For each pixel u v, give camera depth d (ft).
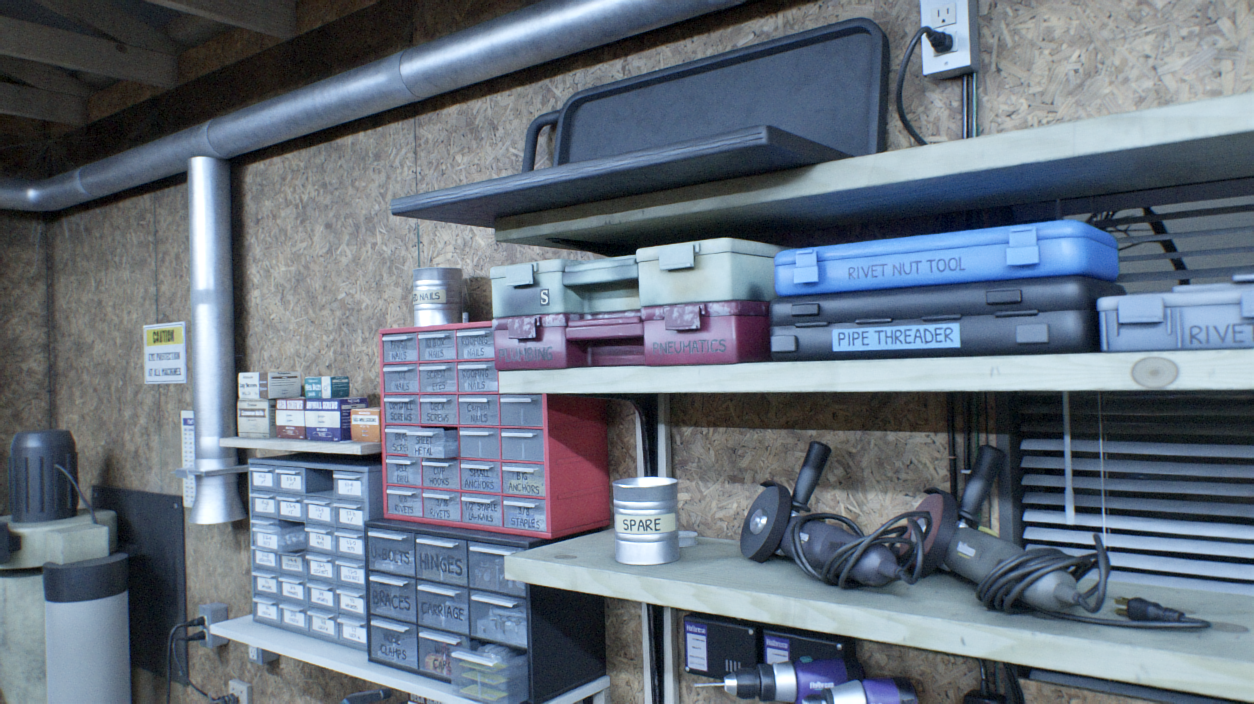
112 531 9.268
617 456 5.727
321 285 7.606
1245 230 3.790
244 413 7.338
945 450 4.489
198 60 8.794
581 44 5.509
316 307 7.651
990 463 4.192
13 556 8.564
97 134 10.136
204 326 8.023
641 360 4.552
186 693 9.035
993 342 3.395
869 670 4.735
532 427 5.424
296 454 7.547
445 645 5.892
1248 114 2.893
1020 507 4.405
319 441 6.690
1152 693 4.036
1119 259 4.082
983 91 4.365
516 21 5.654
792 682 4.324
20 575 8.717
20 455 8.921
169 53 8.985
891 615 3.619
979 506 4.194
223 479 8.042
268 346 8.094
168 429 9.205
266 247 8.101
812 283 3.839
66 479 9.113
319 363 7.632
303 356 7.771
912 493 4.591
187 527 8.990
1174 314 3.058
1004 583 3.399
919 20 4.549
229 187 8.233
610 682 5.776
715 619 5.148
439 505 6.136
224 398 8.075
